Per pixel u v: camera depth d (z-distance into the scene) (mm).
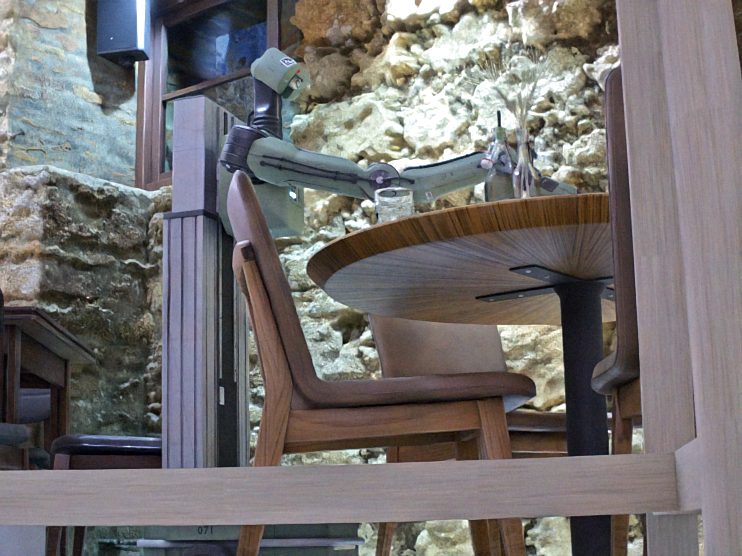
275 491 1245
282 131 4911
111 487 1270
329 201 4664
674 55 1016
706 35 1003
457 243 2326
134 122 5411
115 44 5202
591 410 2631
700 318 949
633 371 1887
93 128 5224
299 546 2789
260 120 3160
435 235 2295
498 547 2871
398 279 2642
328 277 2615
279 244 4792
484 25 4403
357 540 2957
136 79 5463
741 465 900
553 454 3253
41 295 4662
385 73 4637
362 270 2545
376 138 4576
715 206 961
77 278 4808
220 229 3130
